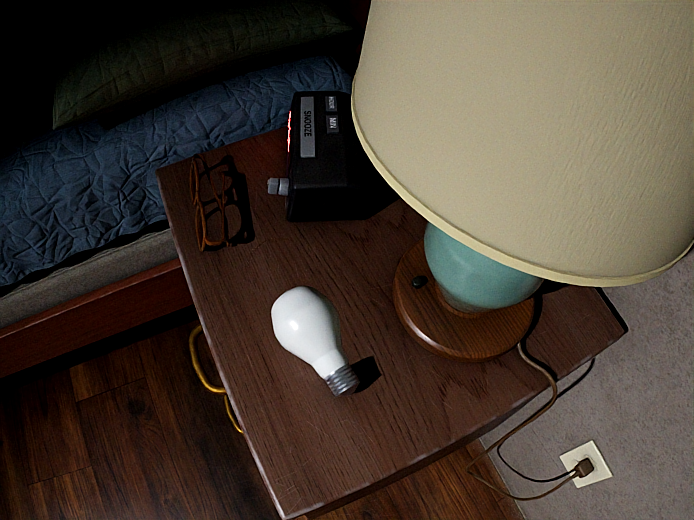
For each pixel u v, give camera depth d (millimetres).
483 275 346
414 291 460
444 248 361
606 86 138
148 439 961
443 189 214
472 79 169
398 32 192
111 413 986
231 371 428
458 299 390
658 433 462
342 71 709
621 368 508
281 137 599
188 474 925
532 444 775
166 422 987
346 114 538
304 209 499
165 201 536
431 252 384
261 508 896
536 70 149
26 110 656
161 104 649
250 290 475
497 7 143
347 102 553
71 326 807
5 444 906
